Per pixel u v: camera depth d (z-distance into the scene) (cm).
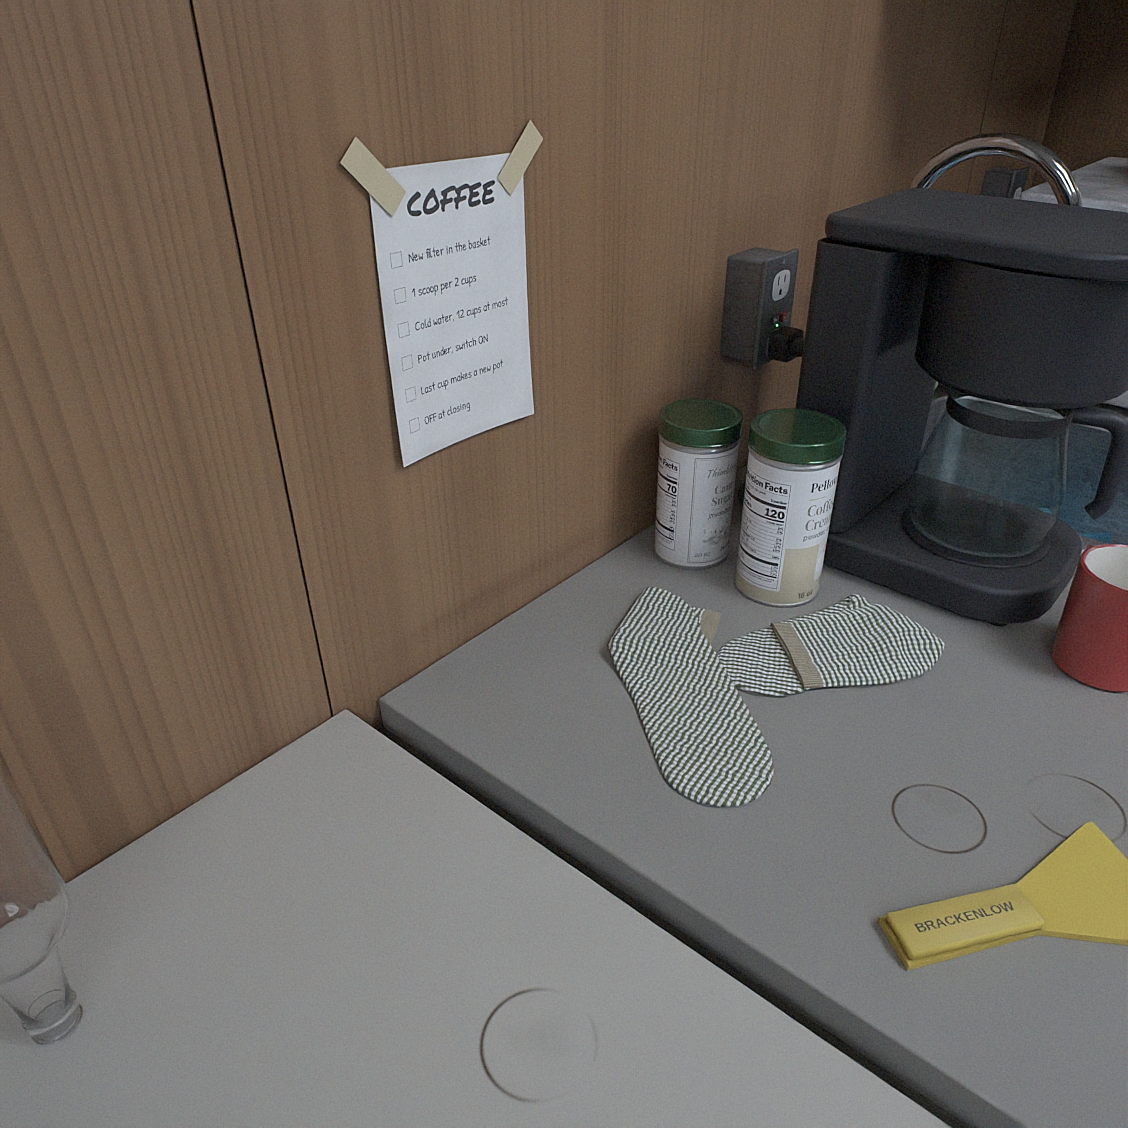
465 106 58.8
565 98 65.4
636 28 68.4
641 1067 45.8
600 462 85.2
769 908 55.1
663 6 69.9
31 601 48.2
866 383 77.5
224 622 58.5
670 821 61.1
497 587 79.7
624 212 75.0
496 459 73.6
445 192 59.8
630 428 87.1
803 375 80.8
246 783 62.8
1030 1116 44.5
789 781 64.2
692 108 77.1
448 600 75.1
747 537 81.5
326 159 52.5
